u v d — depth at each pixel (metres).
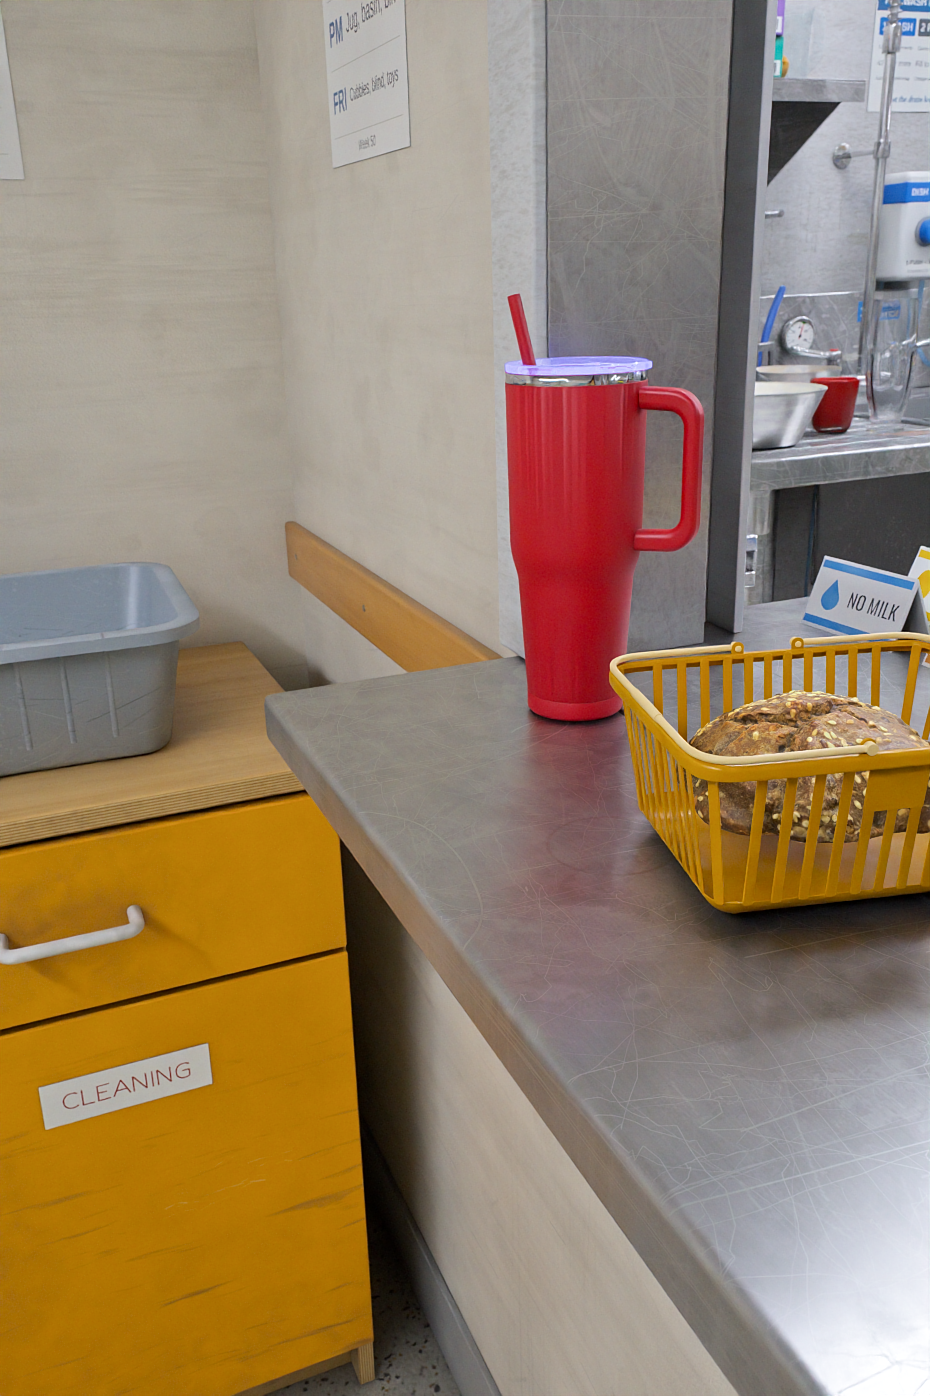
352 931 1.510
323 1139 1.196
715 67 0.740
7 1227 1.088
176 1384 1.215
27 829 0.990
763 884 0.517
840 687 0.768
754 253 0.801
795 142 2.207
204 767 1.075
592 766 0.656
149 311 1.320
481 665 0.834
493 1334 1.206
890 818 0.476
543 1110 0.424
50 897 1.010
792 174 2.354
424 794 0.627
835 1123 0.378
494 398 0.852
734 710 0.547
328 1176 1.212
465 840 0.574
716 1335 0.328
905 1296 0.315
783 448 1.837
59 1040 1.052
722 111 0.751
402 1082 1.391
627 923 0.497
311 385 1.294
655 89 0.730
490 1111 1.107
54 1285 1.125
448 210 0.877
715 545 0.893
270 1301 1.230
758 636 0.880
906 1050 0.412
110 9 1.223
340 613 1.269
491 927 0.497
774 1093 0.392
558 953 0.476
